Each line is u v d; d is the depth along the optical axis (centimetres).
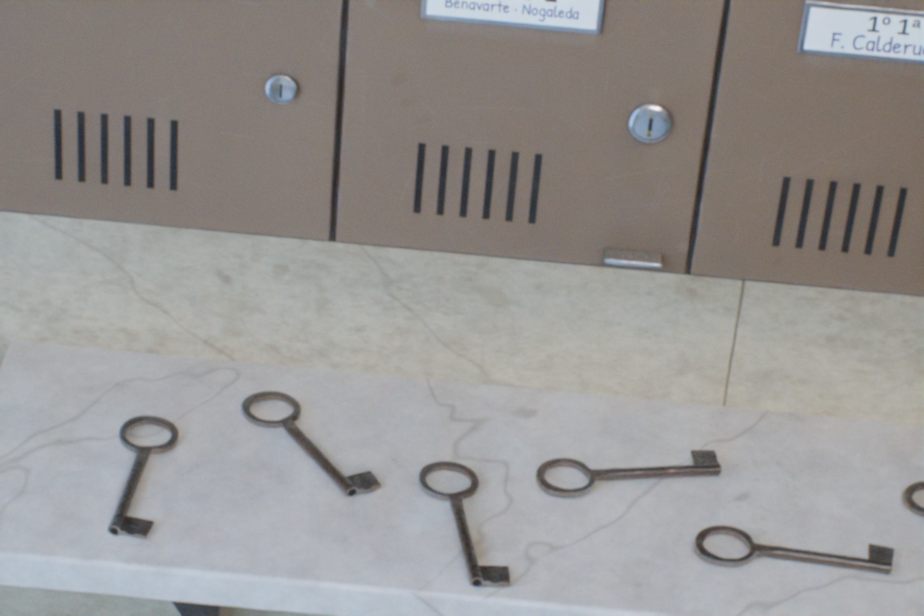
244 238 182.8
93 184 166.5
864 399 187.6
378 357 188.0
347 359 188.2
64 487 173.3
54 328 188.1
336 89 161.6
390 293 184.8
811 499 179.1
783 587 169.9
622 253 166.5
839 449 184.9
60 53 161.2
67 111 163.5
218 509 172.5
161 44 160.5
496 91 161.0
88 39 160.6
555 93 160.8
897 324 183.8
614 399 188.4
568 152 163.2
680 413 187.4
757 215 165.0
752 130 161.5
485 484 177.6
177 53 160.8
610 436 184.0
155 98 162.6
